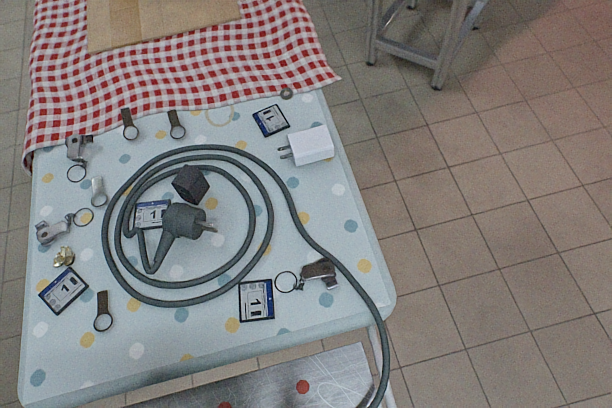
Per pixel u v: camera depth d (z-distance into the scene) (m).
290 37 0.612
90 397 0.415
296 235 0.472
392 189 1.482
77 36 0.655
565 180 1.445
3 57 1.961
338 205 0.485
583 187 1.428
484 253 1.349
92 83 0.606
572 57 1.693
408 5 1.878
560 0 1.847
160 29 0.642
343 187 0.495
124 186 0.513
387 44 1.617
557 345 1.207
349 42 1.831
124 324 0.441
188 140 0.545
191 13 0.653
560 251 1.332
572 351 1.197
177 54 0.620
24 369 0.428
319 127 0.508
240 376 0.428
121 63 0.621
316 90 0.568
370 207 1.456
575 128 1.538
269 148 0.529
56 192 0.524
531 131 1.547
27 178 1.630
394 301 0.436
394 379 1.200
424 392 1.178
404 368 1.211
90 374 0.420
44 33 0.651
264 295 0.440
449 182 1.477
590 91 1.609
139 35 0.639
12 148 1.705
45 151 0.556
